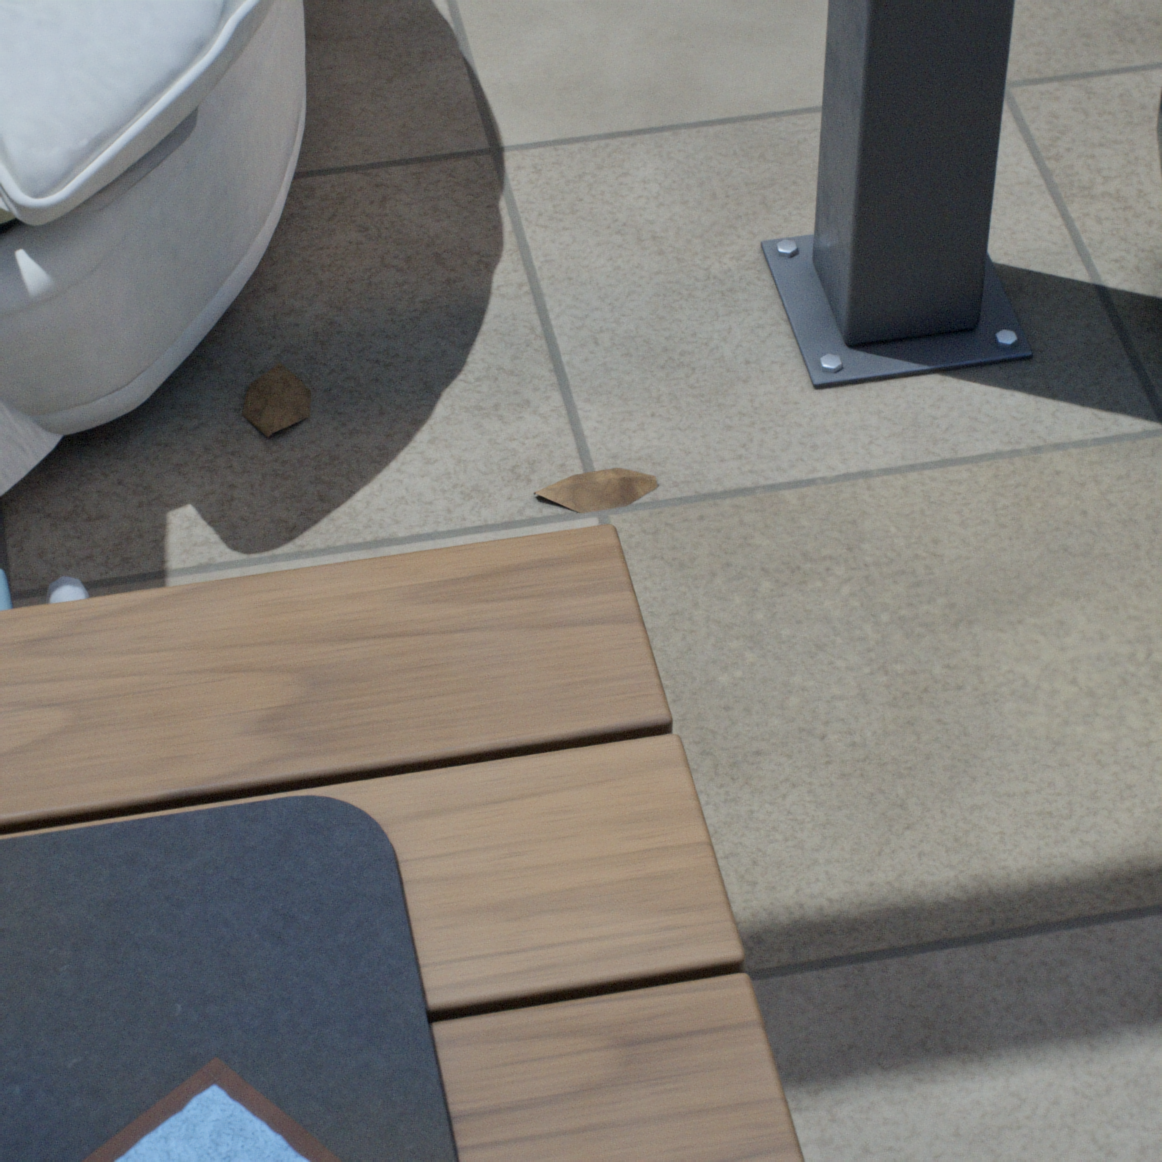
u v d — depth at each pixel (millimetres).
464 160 2494
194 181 2209
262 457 2264
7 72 2058
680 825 1052
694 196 2462
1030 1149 1857
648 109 2537
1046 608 2157
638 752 1074
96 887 1030
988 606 2158
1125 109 2533
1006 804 2038
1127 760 2063
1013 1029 1916
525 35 2606
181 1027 992
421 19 2622
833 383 2308
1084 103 2539
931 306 2316
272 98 2312
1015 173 2478
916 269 2289
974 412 2291
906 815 2032
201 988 1002
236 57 2168
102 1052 985
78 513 2226
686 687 2109
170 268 2214
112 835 1045
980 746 2072
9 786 1065
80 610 1121
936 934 1966
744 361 2330
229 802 1060
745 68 2573
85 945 1014
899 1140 1862
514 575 1132
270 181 2338
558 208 2453
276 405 2286
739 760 2065
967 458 2258
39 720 1086
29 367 2166
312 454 2266
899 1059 1902
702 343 2344
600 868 1039
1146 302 2372
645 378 2319
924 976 1944
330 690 1094
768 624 2148
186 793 1064
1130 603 2159
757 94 2550
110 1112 970
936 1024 1919
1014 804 2038
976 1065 1898
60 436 2235
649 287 2388
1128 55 2582
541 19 2621
